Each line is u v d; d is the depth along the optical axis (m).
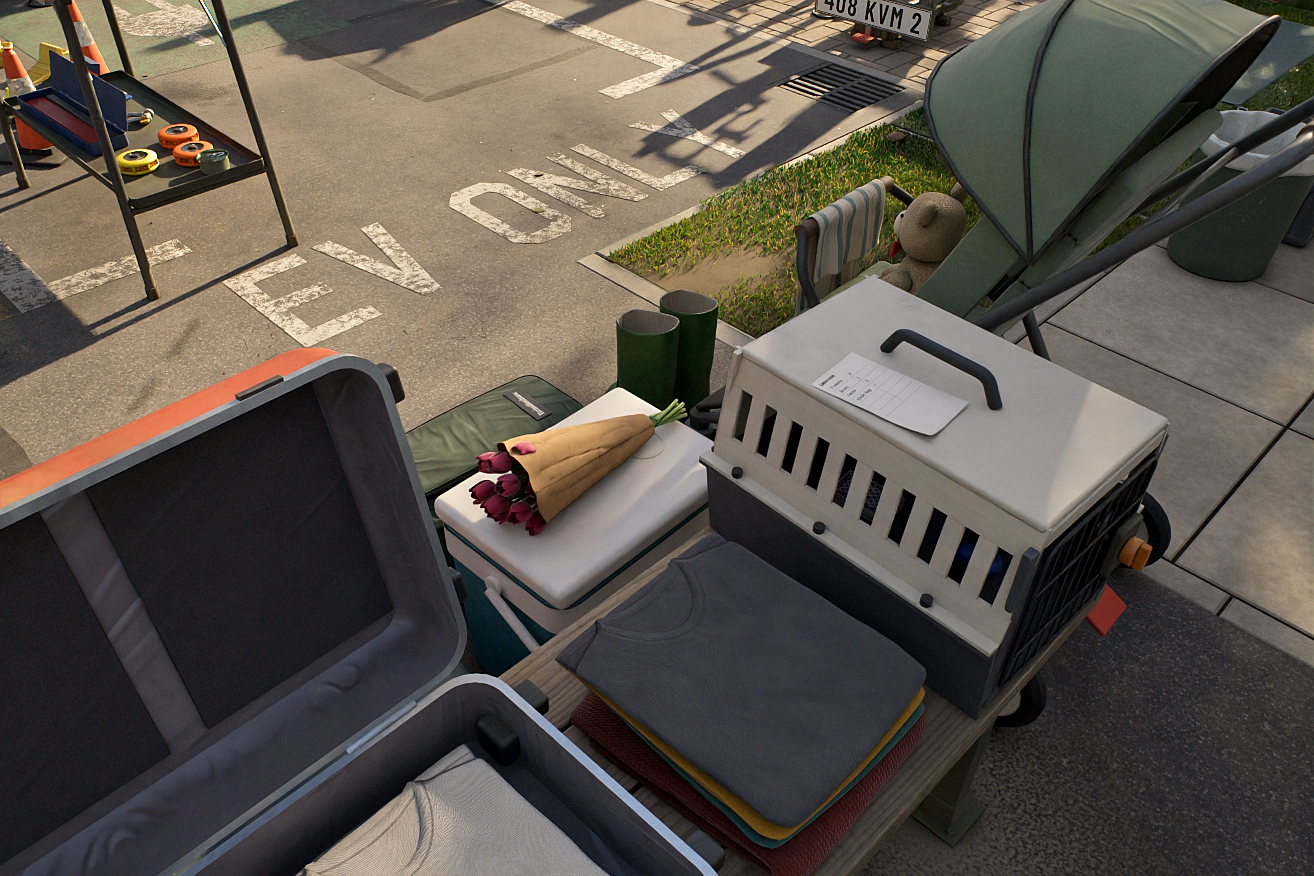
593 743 1.136
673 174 3.264
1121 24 1.219
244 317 2.603
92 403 2.326
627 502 1.556
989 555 1.055
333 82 3.804
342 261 2.822
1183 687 1.776
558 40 4.187
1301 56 4.170
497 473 1.454
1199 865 1.529
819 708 1.063
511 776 1.076
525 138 3.456
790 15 4.484
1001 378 1.180
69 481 0.755
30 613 0.830
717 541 1.246
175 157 2.722
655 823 0.942
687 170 3.287
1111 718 1.725
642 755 1.097
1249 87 3.902
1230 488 2.173
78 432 2.248
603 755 1.131
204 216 3.004
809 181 3.233
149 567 0.889
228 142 2.818
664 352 1.942
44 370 2.418
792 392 1.183
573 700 1.193
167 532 0.893
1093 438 1.100
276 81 3.803
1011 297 1.425
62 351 2.478
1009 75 1.274
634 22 4.371
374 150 3.365
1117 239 2.985
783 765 1.004
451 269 2.799
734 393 1.250
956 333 1.249
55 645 0.851
